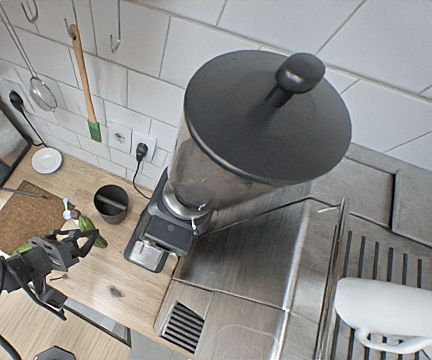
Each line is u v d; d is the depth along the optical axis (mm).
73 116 457
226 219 351
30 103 483
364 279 151
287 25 179
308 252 169
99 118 422
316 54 188
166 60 252
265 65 133
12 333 541
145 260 544
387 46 165
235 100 122
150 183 606
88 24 254
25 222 597
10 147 590
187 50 232
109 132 440
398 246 173
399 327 124
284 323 154
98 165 653
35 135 653
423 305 115
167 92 294
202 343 247
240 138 116
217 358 207
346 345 149
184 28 214
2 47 355
